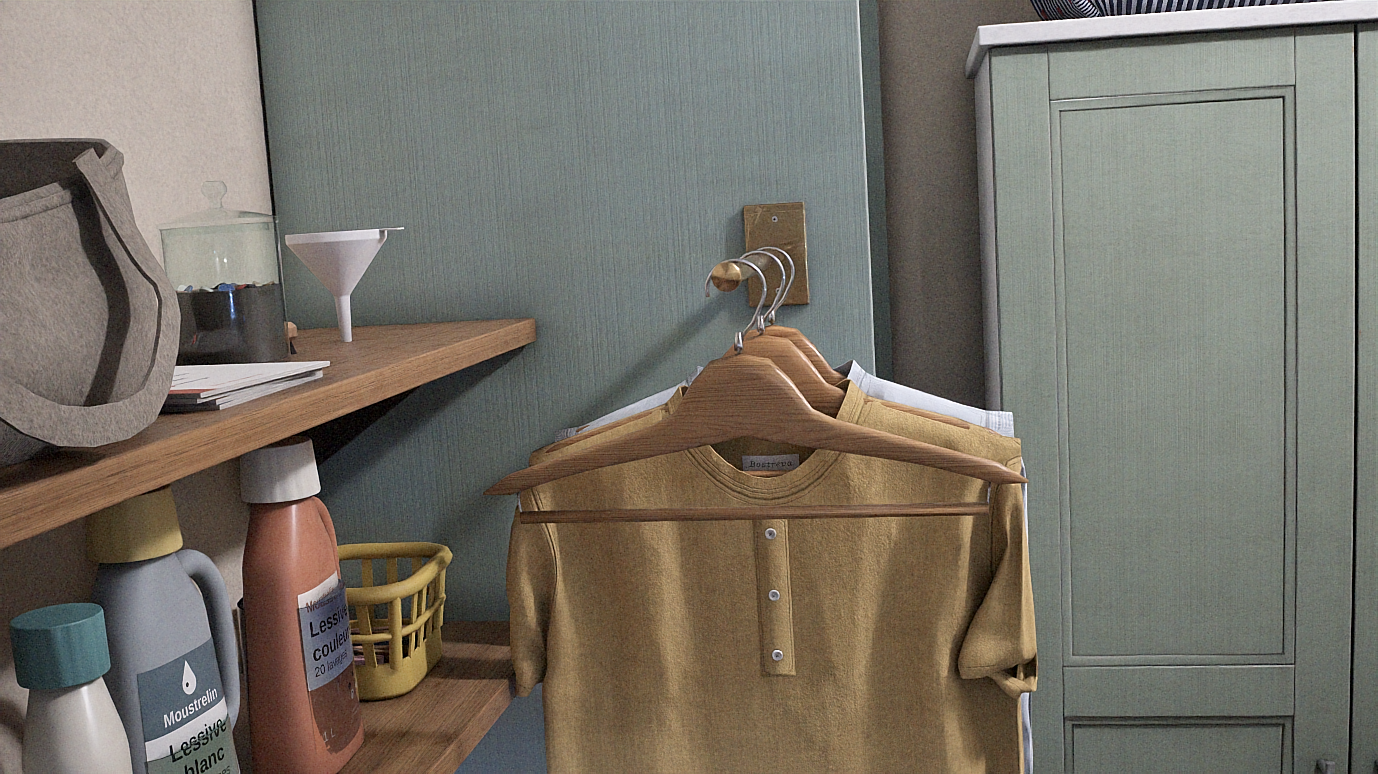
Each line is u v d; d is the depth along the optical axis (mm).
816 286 1308
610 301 1346
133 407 635
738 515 1038
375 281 1386
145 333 719
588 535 1208
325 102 1367
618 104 1316
